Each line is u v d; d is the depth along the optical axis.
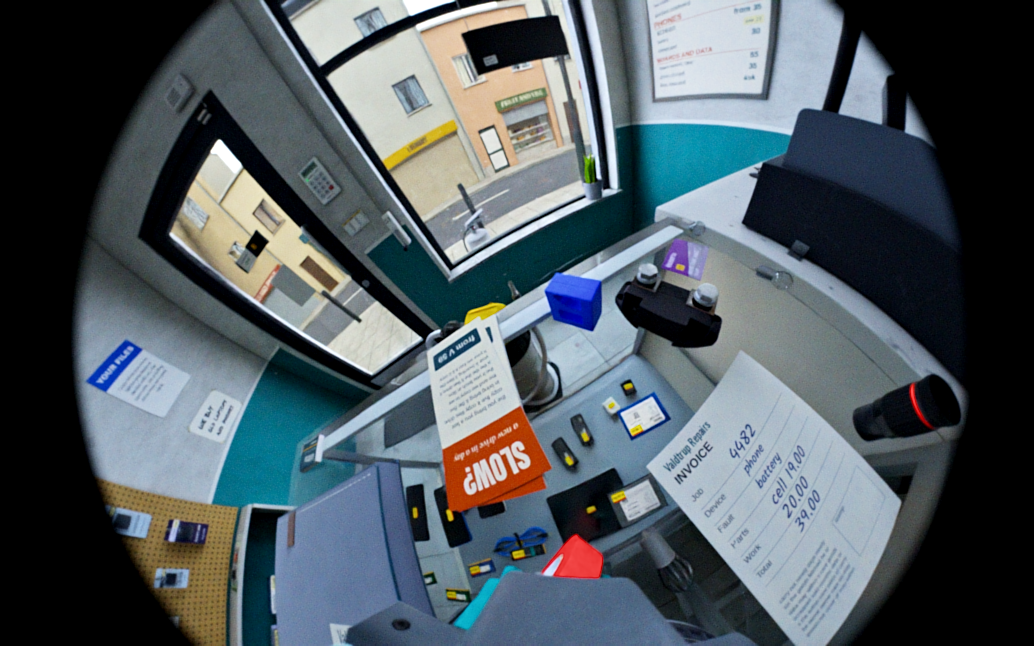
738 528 0.063
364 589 0.078
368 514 0.123
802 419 0.073
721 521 0.071
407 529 0.130
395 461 0.182
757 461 0.079
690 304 0.139
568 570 0.060
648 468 0.113
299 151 0.419
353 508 0.130
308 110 0.328
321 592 0.073
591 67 0.632
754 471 0.077
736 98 0.333
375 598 0.073
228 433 0.456
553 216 1.246
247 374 0.697
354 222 0.742
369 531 0.112
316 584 0.078
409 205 0.899
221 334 0.579
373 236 0.848
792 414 0.079
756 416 0.095
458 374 0.220
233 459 0.424
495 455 0.153
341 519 0.124
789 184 0.105
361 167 0.609
